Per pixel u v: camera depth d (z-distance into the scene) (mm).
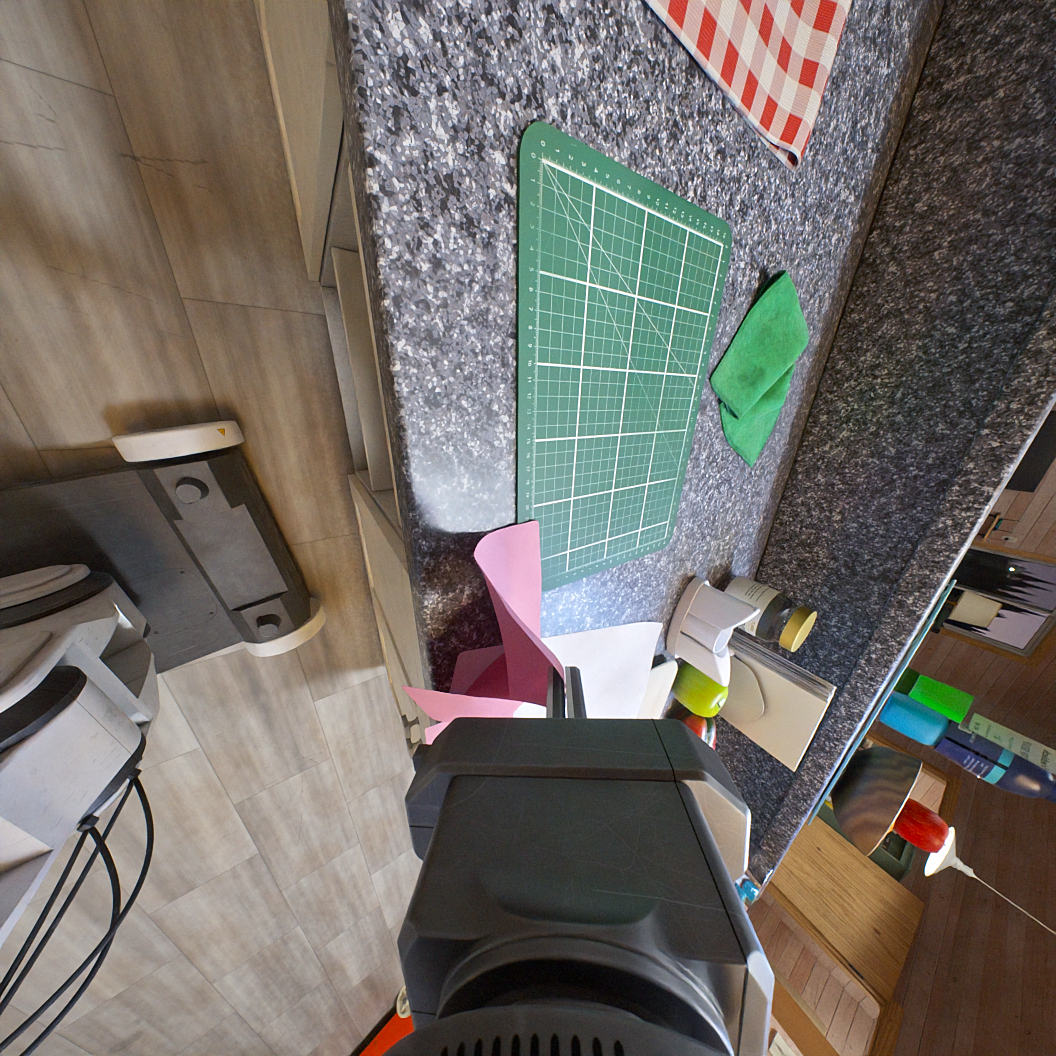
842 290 420
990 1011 2540
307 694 1142
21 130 548
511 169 173
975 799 4133
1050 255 318
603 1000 62
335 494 985
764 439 424
